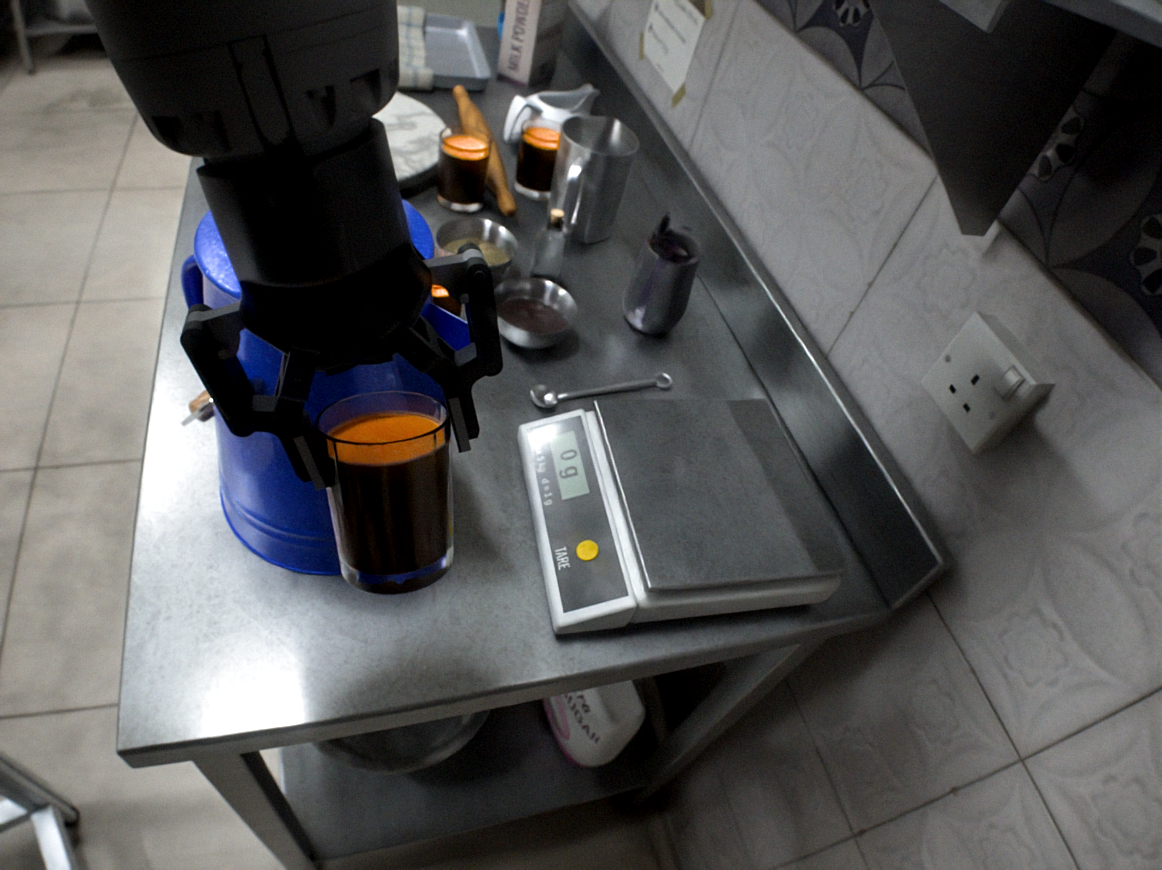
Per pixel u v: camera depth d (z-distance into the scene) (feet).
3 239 6.351
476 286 1.023
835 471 2.434
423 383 1.557
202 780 3.919
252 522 1.787
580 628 1.885
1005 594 1.936
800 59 2.569
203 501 1.940
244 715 1.607
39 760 3.732
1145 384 1.513
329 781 3.518
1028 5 1.309
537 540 2.050
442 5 4.765
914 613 2.282
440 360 1.076
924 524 2.095
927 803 2.256
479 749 3.800
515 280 2.671
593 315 2.865
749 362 2.892
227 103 0.681
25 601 4.295
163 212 7.103
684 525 1.983
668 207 3.444
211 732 1.563
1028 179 1.748
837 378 2.466
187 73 0.654
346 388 1.473
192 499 1.936
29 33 8.007
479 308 1.046
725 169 3.142
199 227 1.383
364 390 1.502
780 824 3.126
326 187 0.803
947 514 2.123
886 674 2.425
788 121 2.682
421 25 4.344
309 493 1.661
